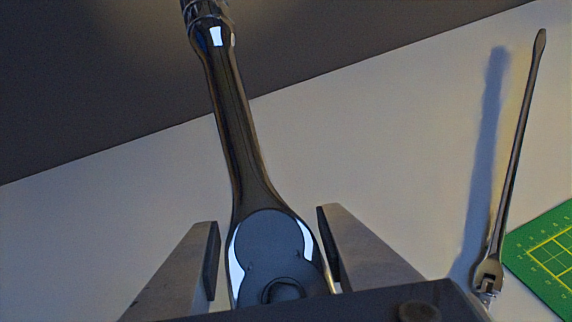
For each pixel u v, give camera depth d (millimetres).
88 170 510
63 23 432
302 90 558
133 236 422
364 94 529
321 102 532
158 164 496
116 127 521
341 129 488
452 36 593
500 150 425
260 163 155
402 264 111
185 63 502
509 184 373
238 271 141
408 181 416
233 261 142
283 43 530
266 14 499
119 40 460
